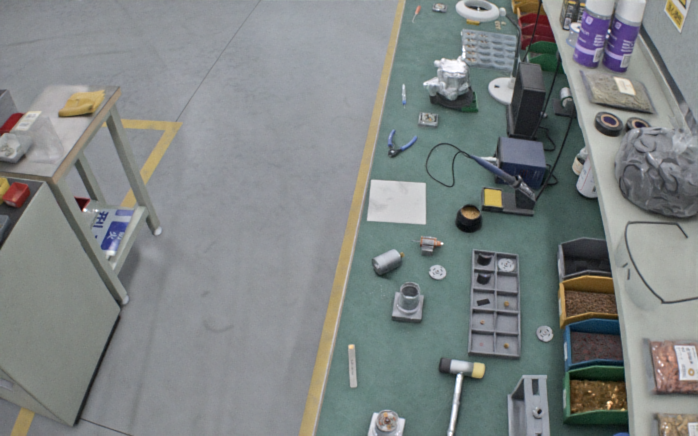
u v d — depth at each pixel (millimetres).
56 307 1553
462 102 1645
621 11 988
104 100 1724
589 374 1001
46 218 1470
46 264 1487
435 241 1253
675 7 954
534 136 1530
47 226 1479
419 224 1340
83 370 1727
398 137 1573
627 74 1094
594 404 964
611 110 990
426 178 1453
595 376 1005
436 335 1123
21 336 1362
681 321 651
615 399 967
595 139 924
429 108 1672
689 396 570
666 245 747
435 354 1092
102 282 1849
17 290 1341
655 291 689
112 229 2077
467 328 1133
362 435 971
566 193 1412
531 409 891
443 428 977
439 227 1332
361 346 1108
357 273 1239
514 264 1246
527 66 1498
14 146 1569
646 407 568
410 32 2027
